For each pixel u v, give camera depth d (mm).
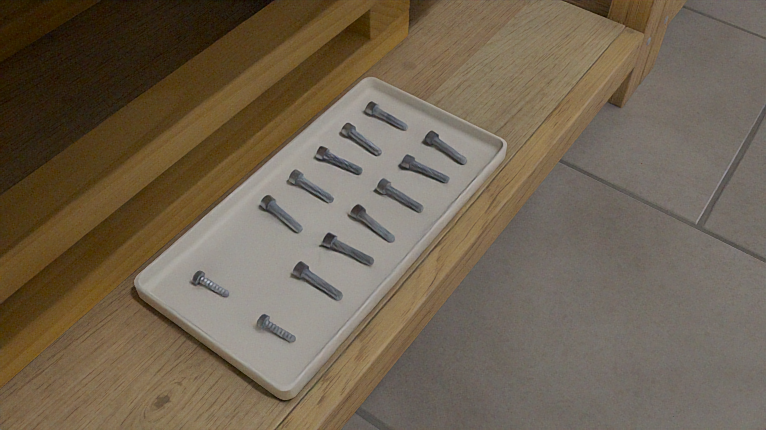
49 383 445
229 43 517
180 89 486
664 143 708
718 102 746
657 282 606
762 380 549
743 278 608
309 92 574
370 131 580
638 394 542
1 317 442
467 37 663
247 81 504
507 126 590
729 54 796
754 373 553
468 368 555
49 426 428
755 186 674
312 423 431
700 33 819
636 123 725
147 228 488
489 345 568
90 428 428
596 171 684
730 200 663
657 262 618
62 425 428
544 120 597
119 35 663
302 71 588
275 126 557
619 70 650
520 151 573
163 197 504
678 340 571
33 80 623
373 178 548
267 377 432
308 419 433
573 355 563
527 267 615
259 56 508
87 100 607
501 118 596
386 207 531
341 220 523
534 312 587
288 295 483
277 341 461
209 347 456
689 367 556
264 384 436
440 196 538
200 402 439
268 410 436
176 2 695
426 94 614
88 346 462
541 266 615
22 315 443
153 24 673
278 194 538
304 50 542
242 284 488
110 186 442
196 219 528
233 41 518
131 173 452
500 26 674
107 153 449
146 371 451
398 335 475
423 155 564
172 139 468
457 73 631
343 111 592
